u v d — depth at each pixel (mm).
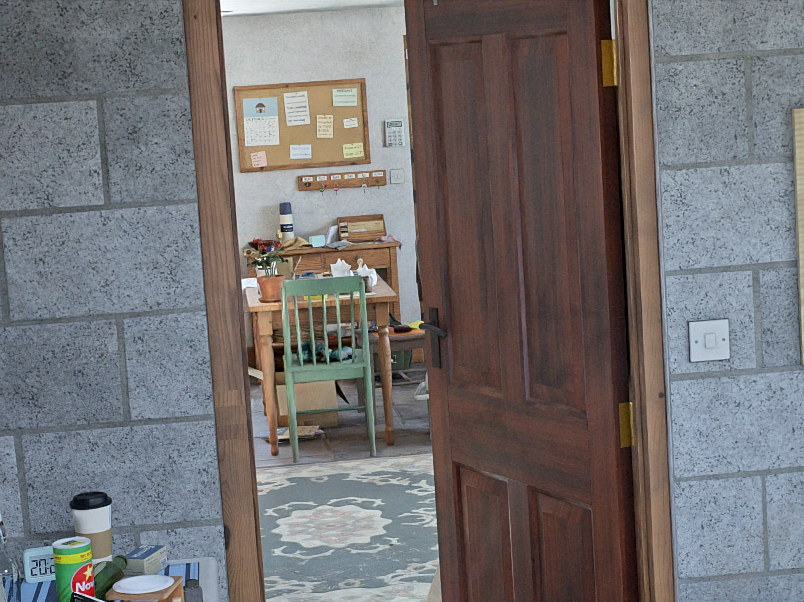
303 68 10763
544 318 4092
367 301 8452
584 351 3950
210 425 3644
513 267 4178
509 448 4294
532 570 4266
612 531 3935
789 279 3742
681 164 3687
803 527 3811
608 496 3933
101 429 3620
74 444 3618
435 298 4536
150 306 3600
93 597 2983
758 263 3731
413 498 7463
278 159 10802
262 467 8257
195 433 3642
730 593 3813
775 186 3714
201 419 3641
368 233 10770
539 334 4120
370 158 10855
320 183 10843
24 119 3528
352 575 6367
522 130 4081
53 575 3483
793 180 3717
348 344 10983
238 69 10721
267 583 6335
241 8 9572
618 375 3875
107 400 3614
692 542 3788
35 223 3554
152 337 3608
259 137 10772
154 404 3625
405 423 9152
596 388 3925
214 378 3661
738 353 3749
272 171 10818
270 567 6542
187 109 3560
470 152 4303
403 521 7089
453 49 4330
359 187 10889
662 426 3779
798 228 3711
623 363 3878
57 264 3569
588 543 4047
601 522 3970
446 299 4499
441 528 4655
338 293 8268
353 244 10627
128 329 3601
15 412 3596
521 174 4116
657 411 3774
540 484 4185
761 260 3730
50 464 3617
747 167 3702
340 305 8495
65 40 3518
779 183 3714
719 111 3680
